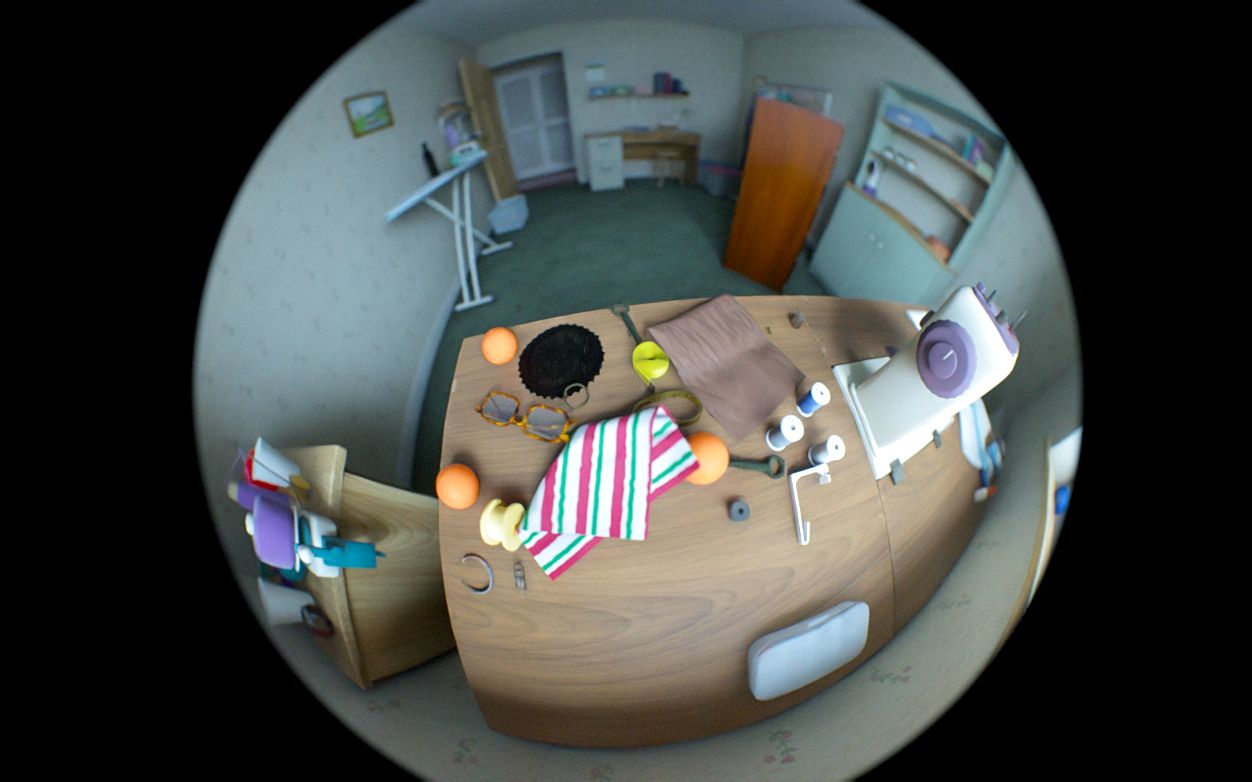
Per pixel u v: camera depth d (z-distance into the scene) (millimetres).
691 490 239
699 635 164
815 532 206
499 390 298
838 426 263
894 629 106
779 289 1431
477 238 1828
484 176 1755
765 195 1006
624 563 206
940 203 418
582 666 146
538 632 164
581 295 1447
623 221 1942
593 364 309
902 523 186
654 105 1778
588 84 1419
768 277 1418
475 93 873
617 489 237
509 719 86
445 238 1327
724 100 1664
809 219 956
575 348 324
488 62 751
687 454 213
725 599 182
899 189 667
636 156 2395
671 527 222
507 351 289
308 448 179
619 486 238
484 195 1840
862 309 376
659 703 120
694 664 146
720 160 2523
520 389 298
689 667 145
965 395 99
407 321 1024
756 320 347
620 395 291
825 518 212
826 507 217
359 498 217
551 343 329
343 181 301
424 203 992
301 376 338
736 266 1508
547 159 2954
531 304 1430
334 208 326
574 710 111
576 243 1769
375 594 160
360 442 633
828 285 1488
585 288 1478
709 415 278
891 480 219
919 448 230
